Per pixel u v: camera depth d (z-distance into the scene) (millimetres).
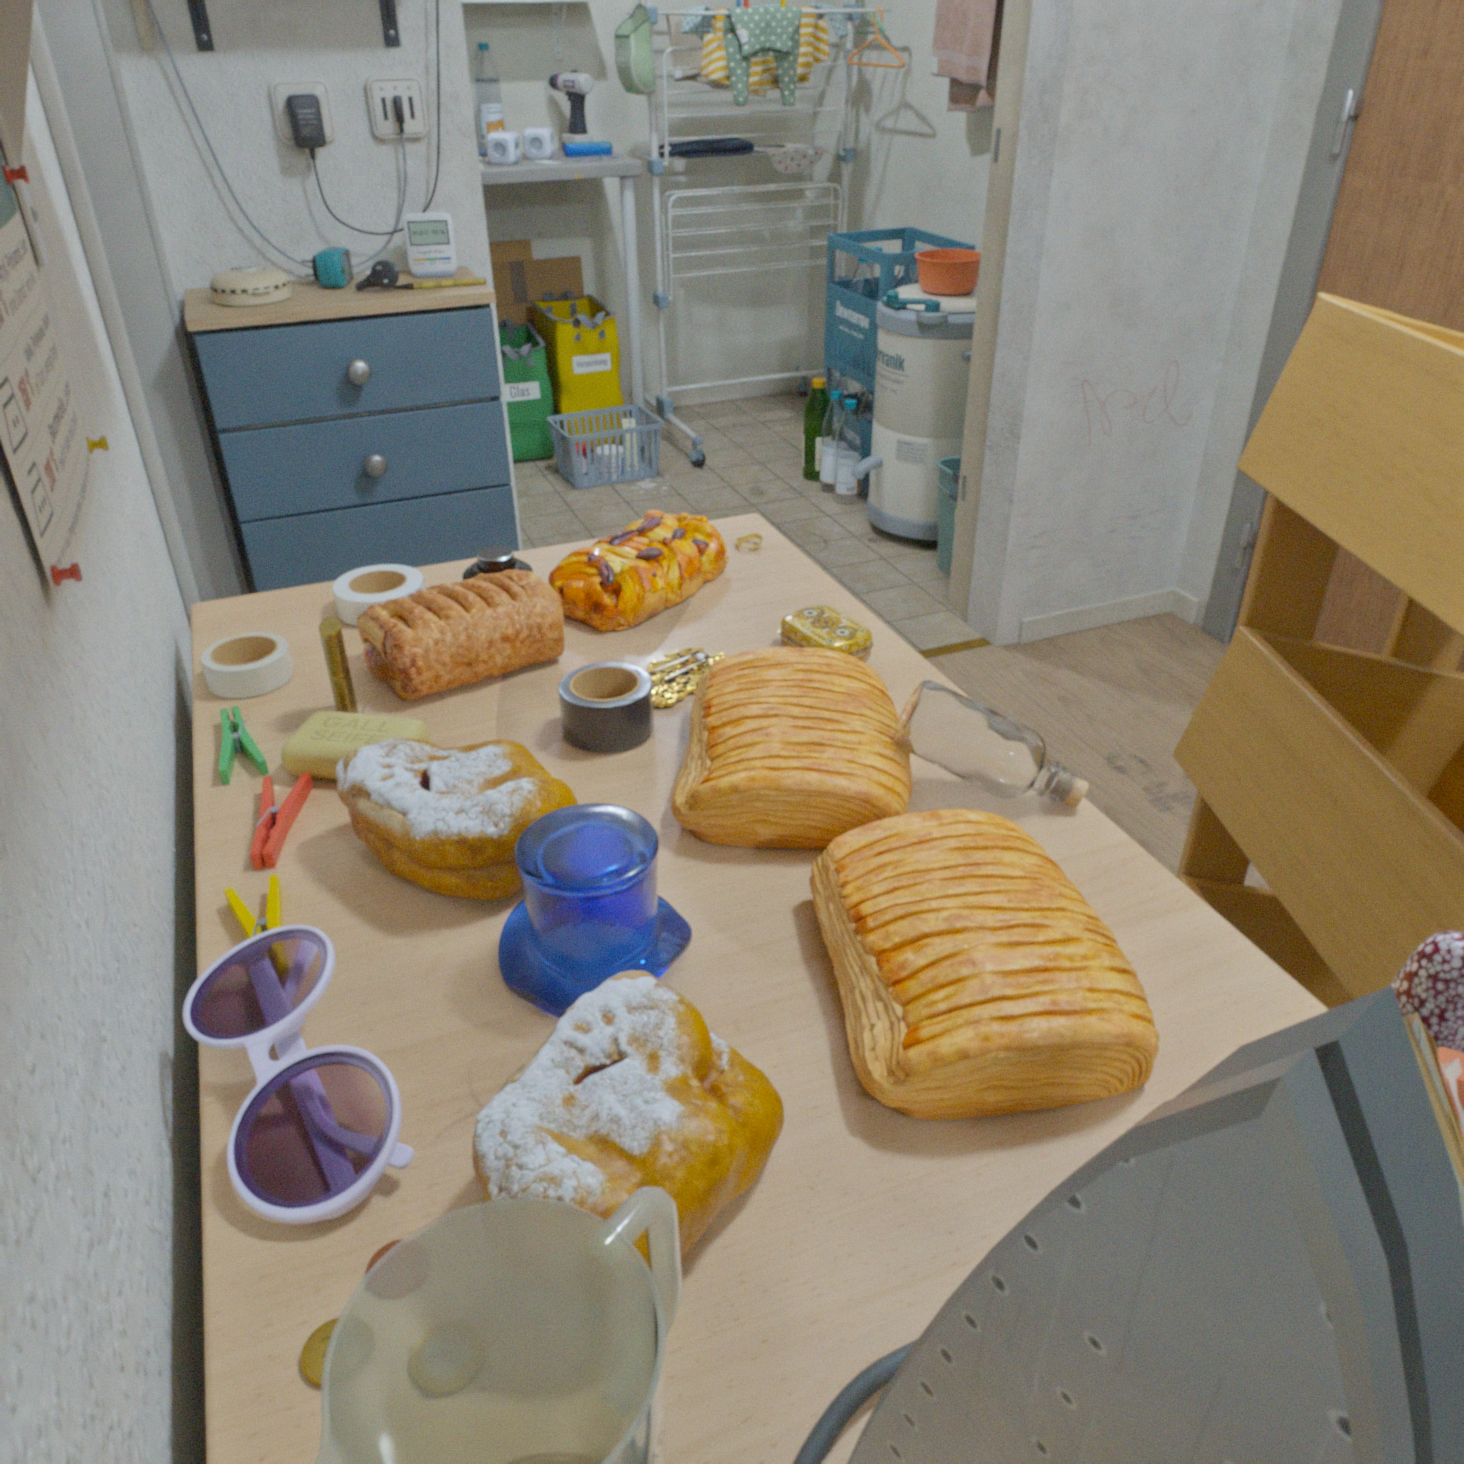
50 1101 329
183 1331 423
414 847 534
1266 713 1201
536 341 3729
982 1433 165
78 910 406
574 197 3779
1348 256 2157
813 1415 353
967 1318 158
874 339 3213
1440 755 1368
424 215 1714
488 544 1838
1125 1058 439
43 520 464
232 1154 419
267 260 1728
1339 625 2347
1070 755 2258
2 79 576
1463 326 1980
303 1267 396
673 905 553
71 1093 350
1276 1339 113
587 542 928
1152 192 2225
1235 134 2231
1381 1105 114
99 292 830
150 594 771
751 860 582
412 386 1679
